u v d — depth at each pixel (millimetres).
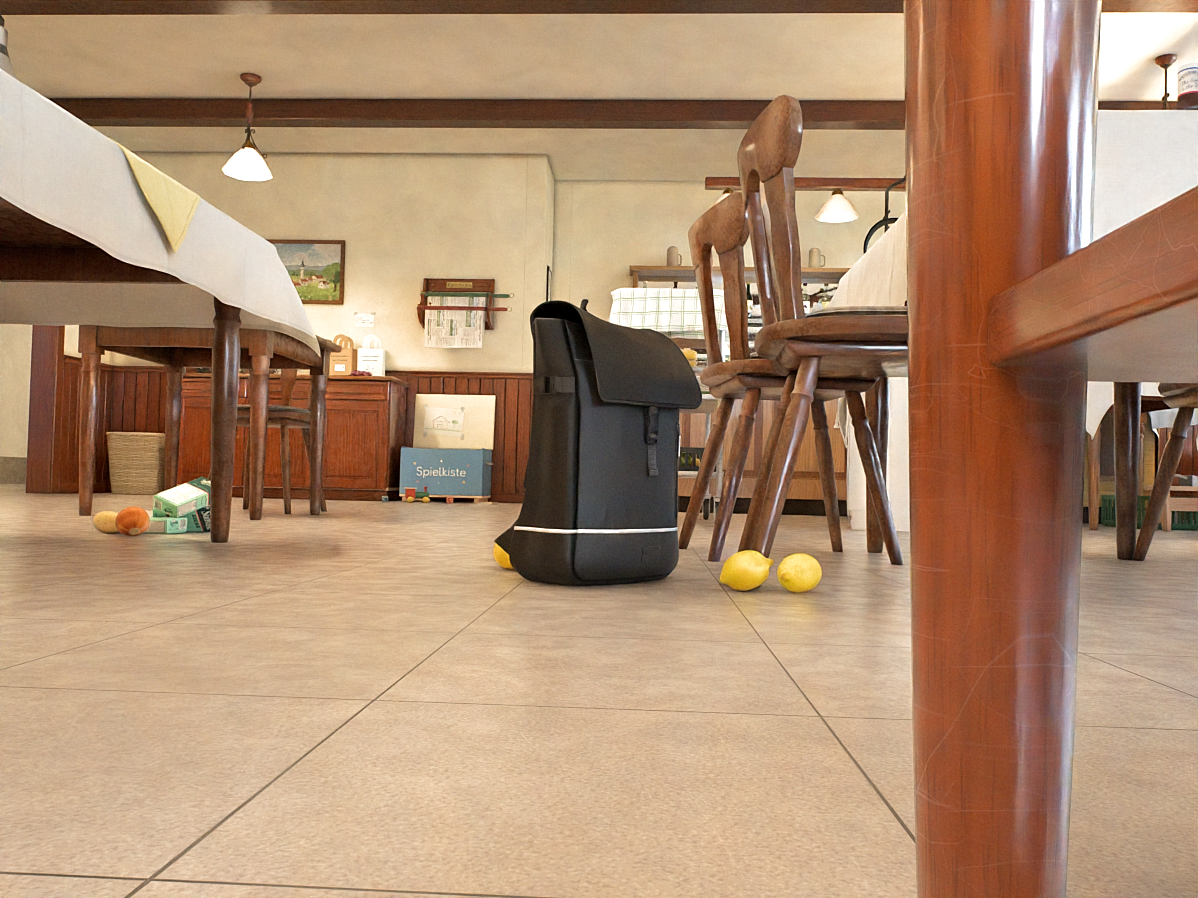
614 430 1568
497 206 7514
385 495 7025
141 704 694
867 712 724
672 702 742
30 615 1106
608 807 498
